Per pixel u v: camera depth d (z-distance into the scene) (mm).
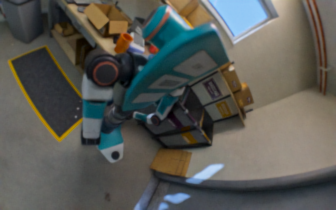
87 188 761
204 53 189
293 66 519
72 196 614
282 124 608
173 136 1376
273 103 826
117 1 788
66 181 648
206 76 1044
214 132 1281
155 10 207
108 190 899
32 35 610
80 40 751
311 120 369
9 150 333
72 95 1010
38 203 346
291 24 346
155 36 240
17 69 514
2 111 350
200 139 1169
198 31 137
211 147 1125
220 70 818
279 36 471
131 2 828
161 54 182
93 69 197
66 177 667
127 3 846
